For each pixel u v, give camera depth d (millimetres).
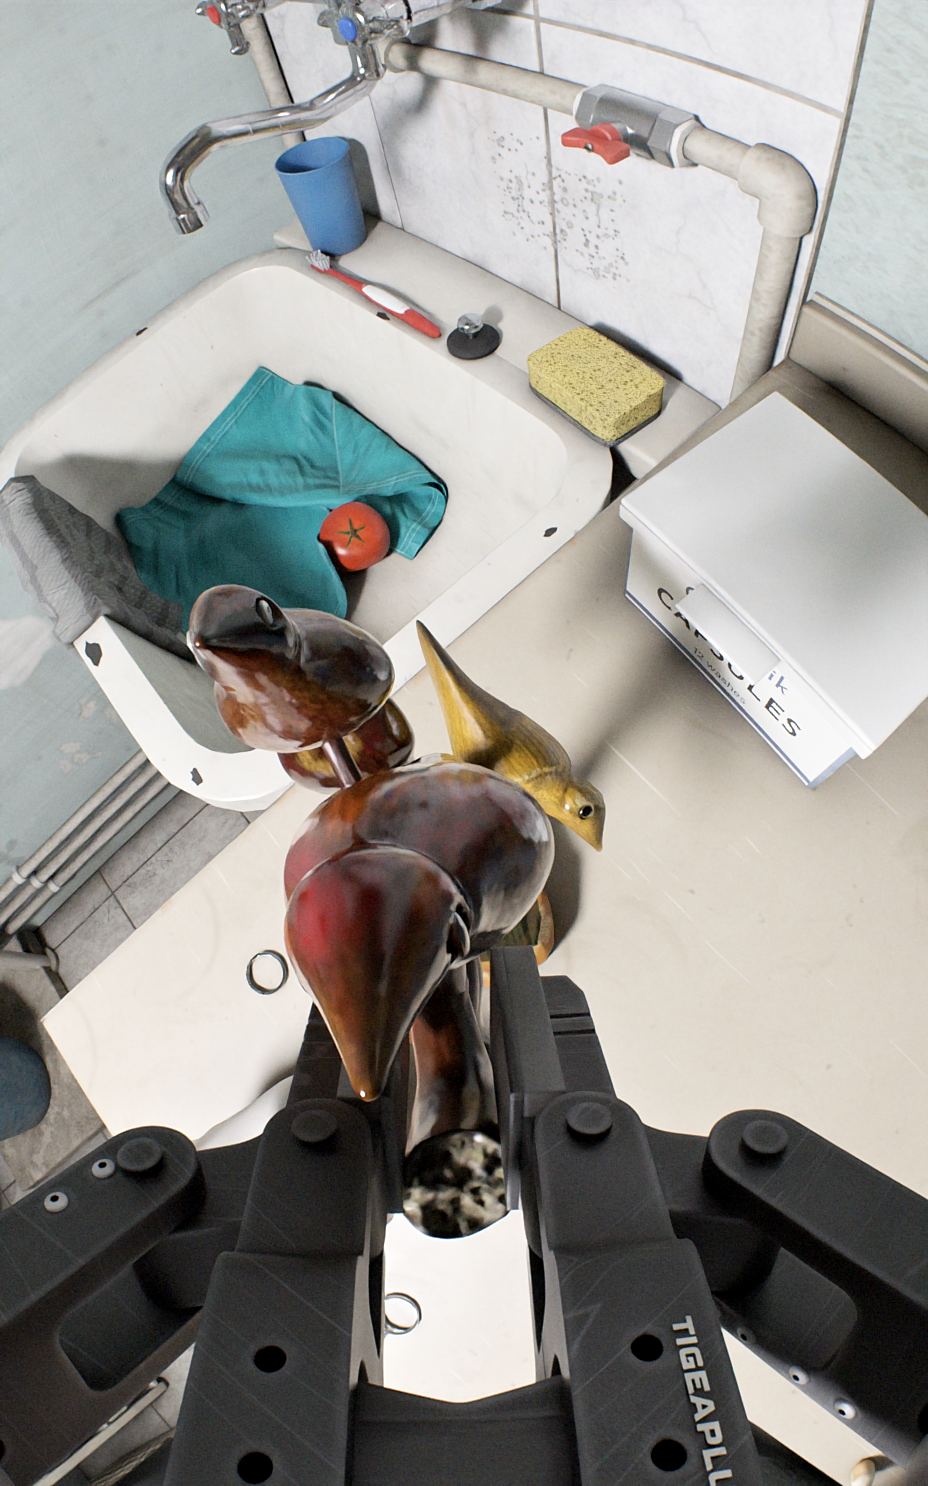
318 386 749
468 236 552
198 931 338
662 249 409
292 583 690
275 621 109
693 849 314
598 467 482
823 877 300
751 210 333
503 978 103
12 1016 1205
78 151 476
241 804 456
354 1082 51
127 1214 59
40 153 455
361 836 77
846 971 285
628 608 357
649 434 485
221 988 327
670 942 303
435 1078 115
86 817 1137
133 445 686
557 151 401
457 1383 250
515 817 90
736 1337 63
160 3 411
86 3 375
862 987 281
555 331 532
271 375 735
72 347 620
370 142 532
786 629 257
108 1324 62
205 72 488
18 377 601
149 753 465
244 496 712
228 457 736
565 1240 57
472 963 190
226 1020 322
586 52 315
